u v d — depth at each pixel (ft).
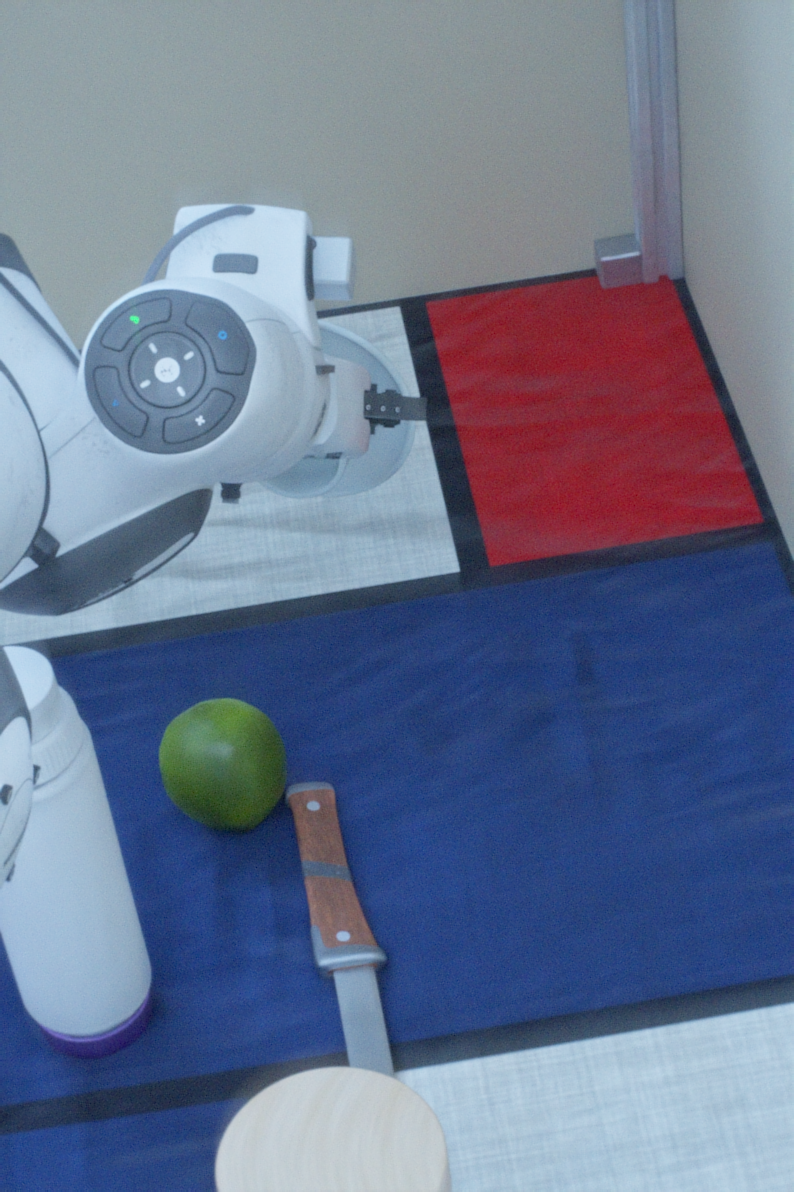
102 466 3.404
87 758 3.914
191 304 3.371
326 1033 4.299
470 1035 4.267
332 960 4.353
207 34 5.377
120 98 5.450
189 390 3.355
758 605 5.002
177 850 4.652
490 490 5.346
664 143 5.609
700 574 5.087
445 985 4.354
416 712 4.866
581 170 5.739
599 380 5.597
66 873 3.975
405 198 5.724
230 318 3.384
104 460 3.396
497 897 4.495
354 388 4.086
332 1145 3.568
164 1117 4.194
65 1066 4.294
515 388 5.603
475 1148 4.090
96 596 3.647
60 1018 4.209
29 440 2.810
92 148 5.522
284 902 4.532
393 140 5.618
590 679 4.890
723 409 5.480
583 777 4.696
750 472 5.312
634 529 5.209
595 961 4.363
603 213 5.825
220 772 4.524
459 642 5.003
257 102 5.505
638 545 5.171
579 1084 4.168
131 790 4.779
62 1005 4.183
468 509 5.306
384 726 4.846
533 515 5.272
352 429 4.083
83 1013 4.196
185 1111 4.199
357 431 4.123
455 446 5.469
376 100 5.544
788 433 4.931
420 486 5.378
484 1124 4.125
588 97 5.613
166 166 5.580
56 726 3.853
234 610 5.136
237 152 5.582
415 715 4.860
